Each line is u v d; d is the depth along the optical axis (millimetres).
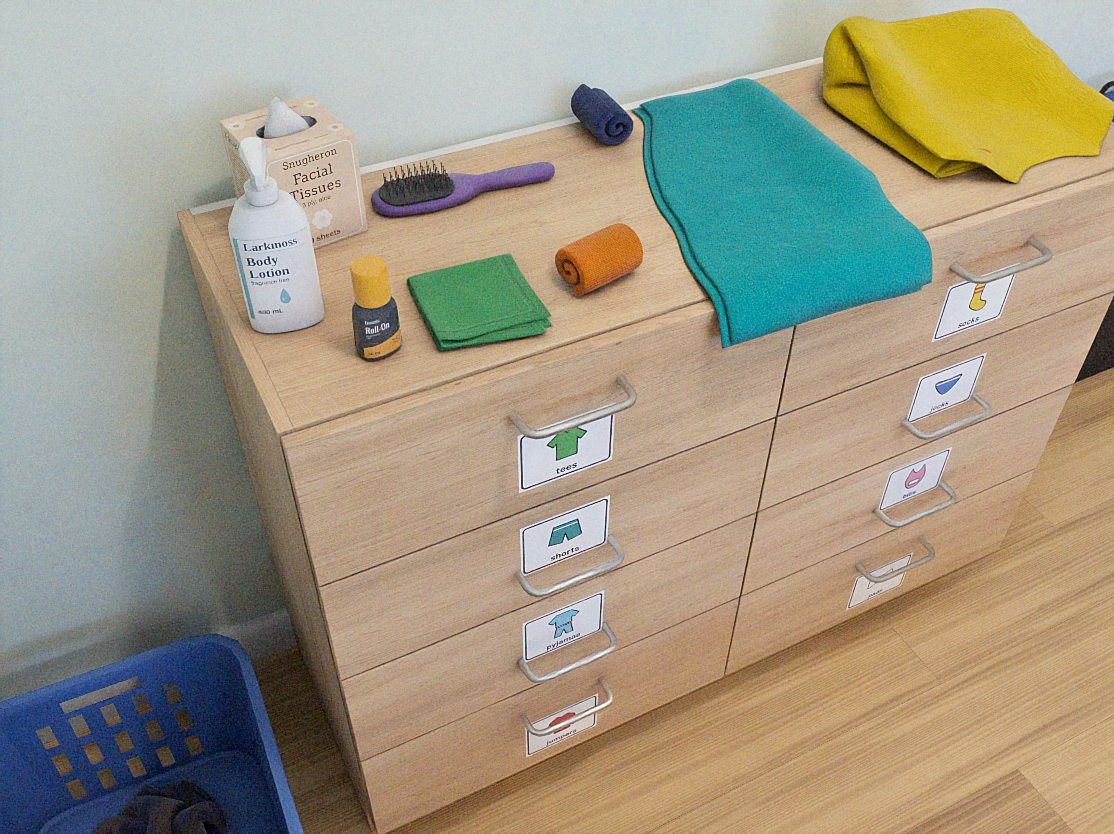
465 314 1127
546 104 1456
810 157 1342
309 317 1115
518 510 1219
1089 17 1861
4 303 1277
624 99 1511
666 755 1753
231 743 1736
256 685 1533
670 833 1656
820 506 1538
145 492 1554
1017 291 1420
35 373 1354
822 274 1191
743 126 1427
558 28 1391
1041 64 1449
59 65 1140
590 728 1640
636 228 1266
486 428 1108
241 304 1153
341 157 1179
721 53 1539
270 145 1151
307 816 1672
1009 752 1761
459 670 1370
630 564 1402
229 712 1686
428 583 1227
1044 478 2216
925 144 1340
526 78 1416
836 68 1464
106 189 1248
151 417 1477
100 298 1331
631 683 1610
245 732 1704
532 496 1215
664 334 1145
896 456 1551
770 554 1559
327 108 1312
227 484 1617
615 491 1283
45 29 1112
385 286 1036
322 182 1183
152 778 1710
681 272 1202
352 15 1254
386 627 1242
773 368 1275
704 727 1791
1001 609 1972
